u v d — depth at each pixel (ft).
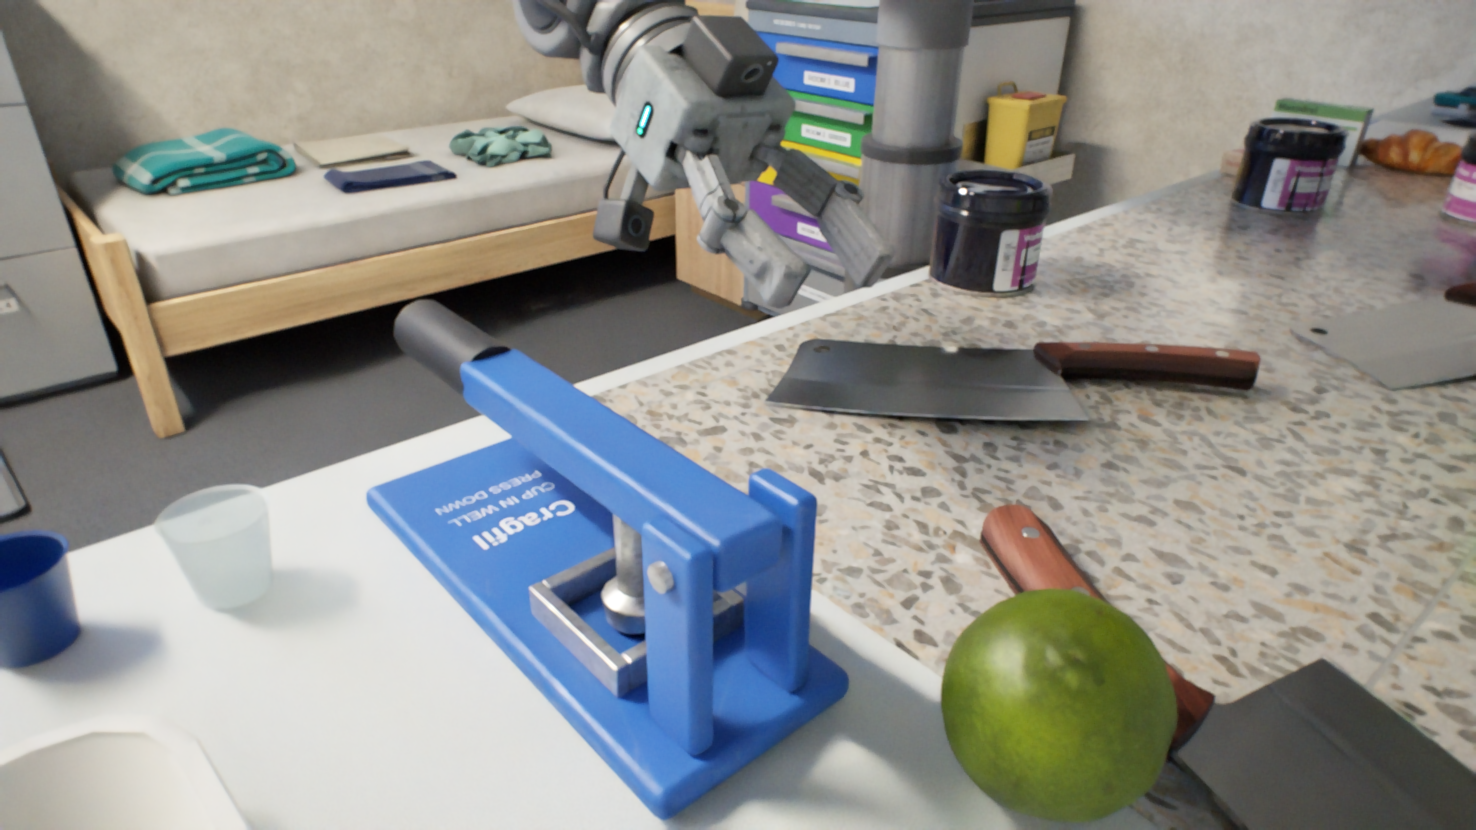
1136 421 1.795
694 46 1.457
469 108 11.756
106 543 1.429
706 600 0.913
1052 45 7.430
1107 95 7.582
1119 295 2.391
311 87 10.475
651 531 0.921
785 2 7.667
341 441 7.587
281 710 1.134
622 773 1.009
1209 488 1.587
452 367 1.305
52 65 8.937
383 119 11.115
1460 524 1.500
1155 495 1.566
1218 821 1.004
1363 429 1.775
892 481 1.597
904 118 3.533
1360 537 1.466
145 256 7.197
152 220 7.709
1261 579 1.370
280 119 10.387
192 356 8.997
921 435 1.740
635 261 11.567
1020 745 0.888
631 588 1.152
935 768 1.064
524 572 1.289
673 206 10.228
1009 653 0.916
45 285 7.821
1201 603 1.321
